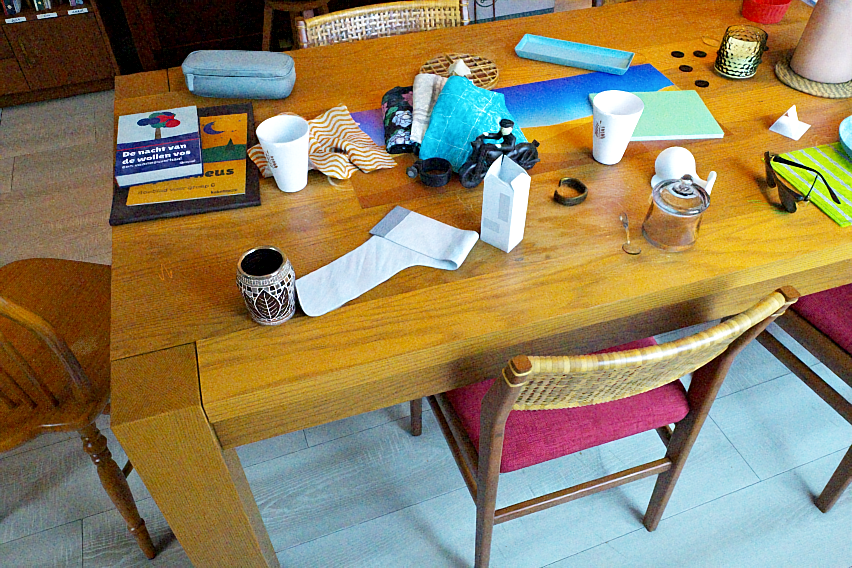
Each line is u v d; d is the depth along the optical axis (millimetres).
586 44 1559
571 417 1215
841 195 1180
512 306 998
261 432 977
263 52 1422
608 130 1188
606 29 1663
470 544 1519
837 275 1185
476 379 1056
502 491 1611
